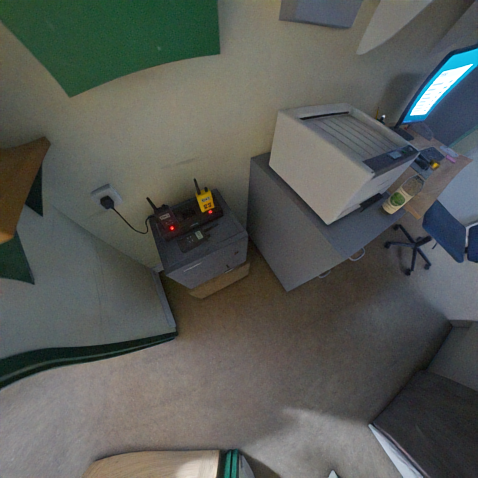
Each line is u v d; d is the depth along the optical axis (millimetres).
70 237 473
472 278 1087
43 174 336
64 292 358
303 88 541
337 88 593
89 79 191
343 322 1008
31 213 317
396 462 570
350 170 364
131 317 627
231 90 450
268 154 731
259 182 755
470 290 1033
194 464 543
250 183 850
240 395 823
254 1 259
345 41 403
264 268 1200
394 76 620
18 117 234
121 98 326
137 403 767
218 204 638
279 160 596
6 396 723
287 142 511
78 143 348
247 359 920
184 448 646
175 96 394
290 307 1066
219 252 623
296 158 512
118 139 409
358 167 342
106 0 151
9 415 688
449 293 1038
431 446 492
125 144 432
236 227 646
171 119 444
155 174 572
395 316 1002
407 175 667
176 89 379
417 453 492
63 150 332
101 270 580
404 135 884
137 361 896
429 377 666
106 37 166
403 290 1090
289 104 584
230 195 901
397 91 733
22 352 191
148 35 184
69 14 149
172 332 919
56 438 639
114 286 618
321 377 856
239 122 563
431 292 1061
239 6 257
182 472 510
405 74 637
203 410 777
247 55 371
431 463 472
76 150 358
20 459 624
